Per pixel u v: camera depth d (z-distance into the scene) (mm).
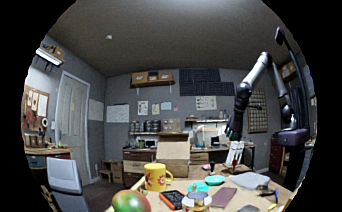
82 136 2218
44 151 752
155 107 2923
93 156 2507
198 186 469
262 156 2506
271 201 226
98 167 2626
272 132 2522
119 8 1060
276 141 586
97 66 2513
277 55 1709
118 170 2550
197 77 2851
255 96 2610
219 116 2741
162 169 504
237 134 614
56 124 1503
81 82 2161
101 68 2643
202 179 602
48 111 1319
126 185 2230
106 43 1774
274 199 226
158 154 843
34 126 937
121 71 2947
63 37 1157
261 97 2583
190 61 2612
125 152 2290
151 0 1014
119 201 250
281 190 253
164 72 2980
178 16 1333
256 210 197
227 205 315
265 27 1093
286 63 1827
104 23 1277
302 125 448
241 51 2004
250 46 1767
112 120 3023
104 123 3046
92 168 2395
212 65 2736
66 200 589
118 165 2560
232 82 2742
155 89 2964
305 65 854
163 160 820
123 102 3030
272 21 823
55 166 691
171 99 2899
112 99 3077
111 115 3038
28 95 727
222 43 1872
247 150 2583
